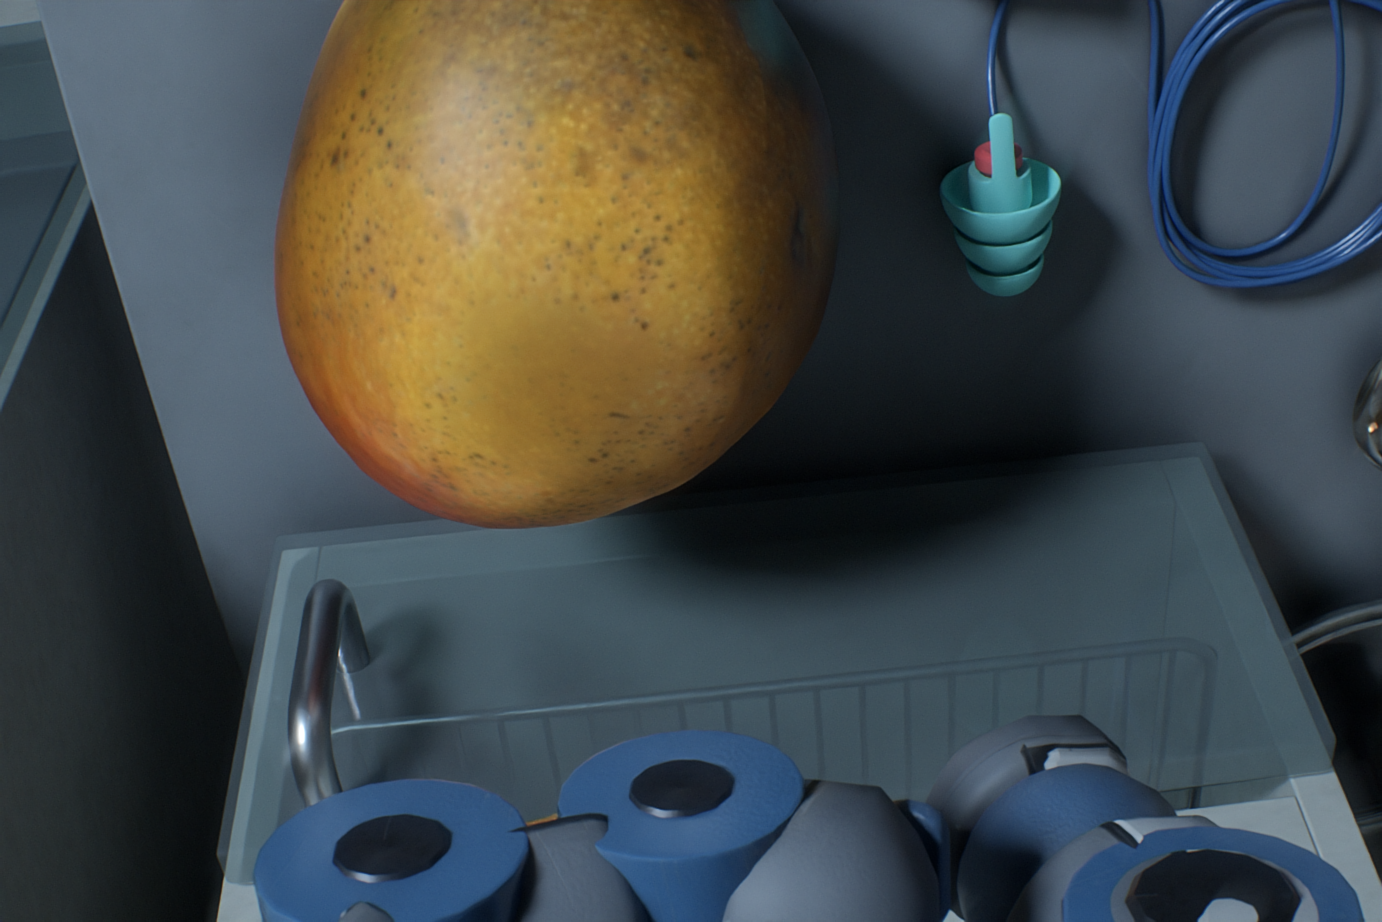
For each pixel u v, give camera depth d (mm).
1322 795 430
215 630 695
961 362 515
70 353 560
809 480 537
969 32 454
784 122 379
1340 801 428
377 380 381
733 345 378
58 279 554
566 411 374
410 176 362
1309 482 548
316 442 519
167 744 618
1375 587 575
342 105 374
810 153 386
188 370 502
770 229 377
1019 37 456
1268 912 153
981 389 520
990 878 178
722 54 369
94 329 585
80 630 544
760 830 152
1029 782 183
